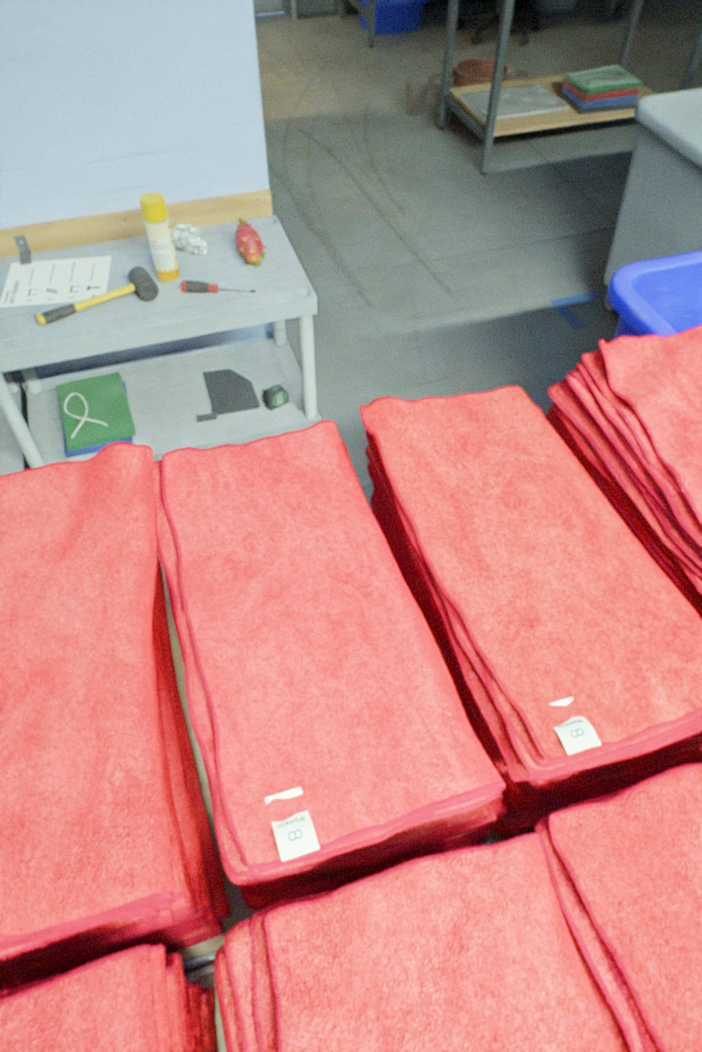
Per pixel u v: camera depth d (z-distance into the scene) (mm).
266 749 510
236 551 623
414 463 696
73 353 1825
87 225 2054
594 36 4656
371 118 3843
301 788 495
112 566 596
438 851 583
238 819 481
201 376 2401
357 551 633
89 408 2223
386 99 4004
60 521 627
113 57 1783
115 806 476
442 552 644
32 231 2019
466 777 503
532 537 653
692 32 4709
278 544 631
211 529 640
